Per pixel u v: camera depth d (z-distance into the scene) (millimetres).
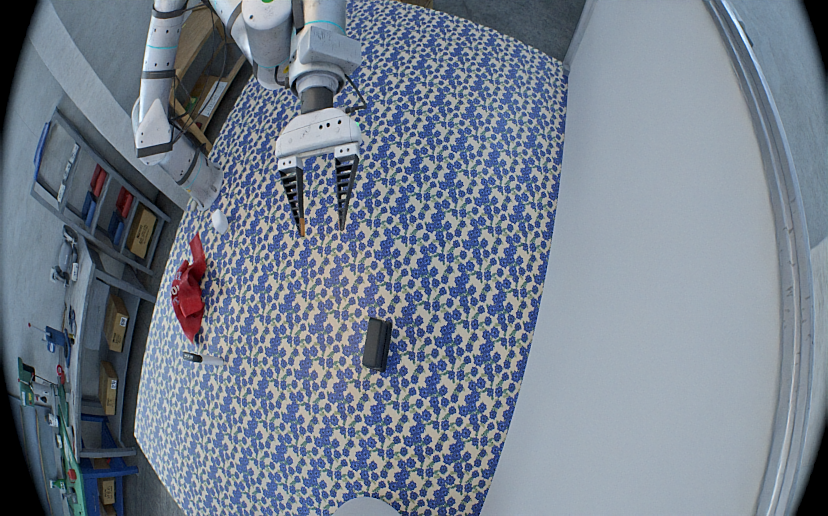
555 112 898
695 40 195
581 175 641
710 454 105
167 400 650
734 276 131
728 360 118
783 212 60
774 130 64
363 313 737
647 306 276
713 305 155
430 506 607
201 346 707
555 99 914
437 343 716
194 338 712
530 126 880
